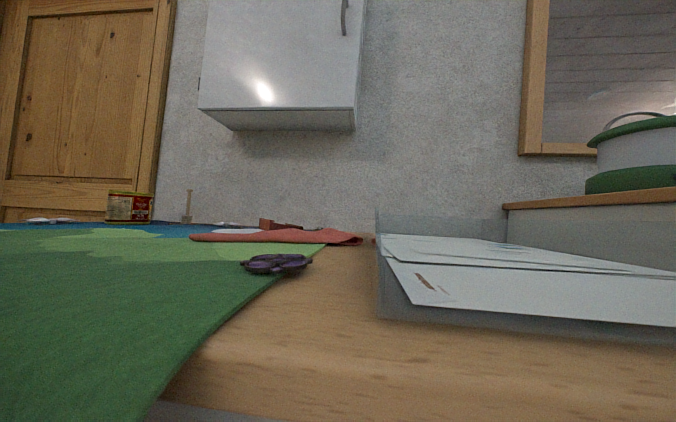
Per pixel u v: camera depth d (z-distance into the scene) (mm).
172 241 186
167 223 395
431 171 444
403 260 135
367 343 55
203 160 502
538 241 336
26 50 720
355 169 462
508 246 244
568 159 417
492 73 439
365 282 106
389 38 466
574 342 60
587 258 187
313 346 53
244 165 490
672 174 223
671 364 52
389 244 217
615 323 74
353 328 62
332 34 371
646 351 58
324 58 371
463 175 437
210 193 496
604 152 276
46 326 53
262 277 98
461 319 71
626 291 98
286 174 478
